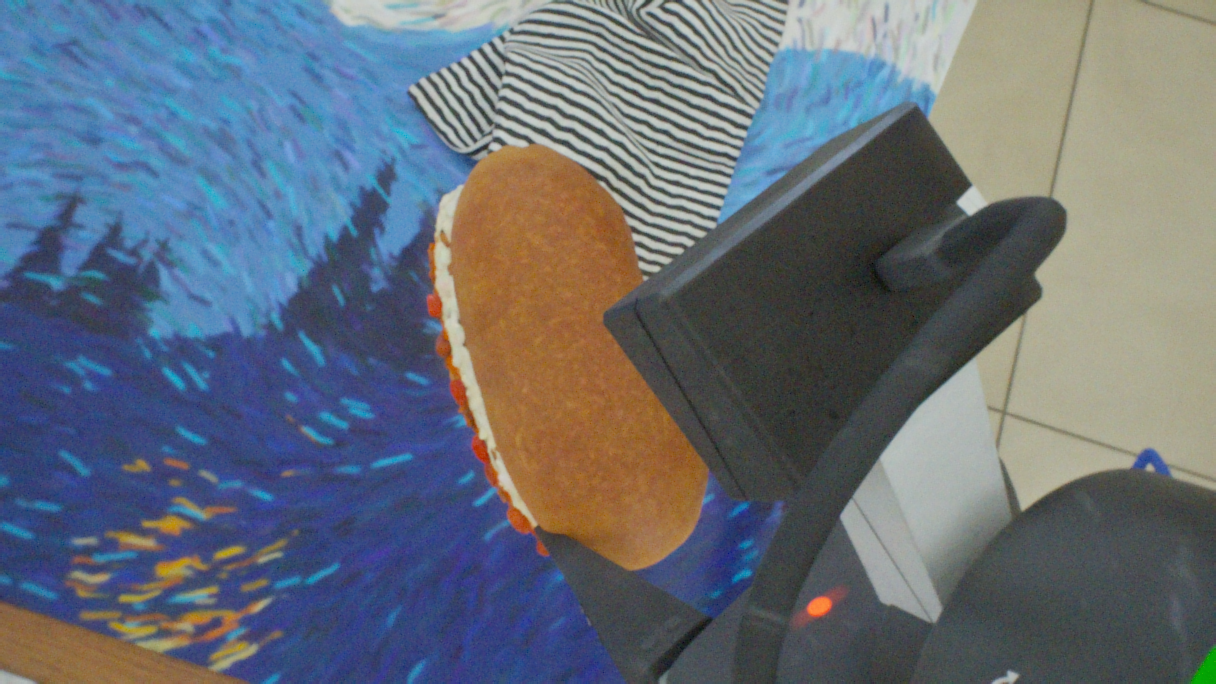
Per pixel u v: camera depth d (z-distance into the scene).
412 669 0.657
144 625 0.651
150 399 0.687
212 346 0.699
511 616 0.669
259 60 0.754
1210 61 1.710
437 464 0.690
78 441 0.677
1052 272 1.594
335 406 0.694
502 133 0.716
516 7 0.779
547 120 0.723
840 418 0.239
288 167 0.735
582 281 0.410
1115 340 1.574
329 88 0.752
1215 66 1.709
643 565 0.415
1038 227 0.203
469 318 0.420
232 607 0.658
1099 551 0.238
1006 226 0.211
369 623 0.662
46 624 0.649
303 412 0.692
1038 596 0.238
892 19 0.813
